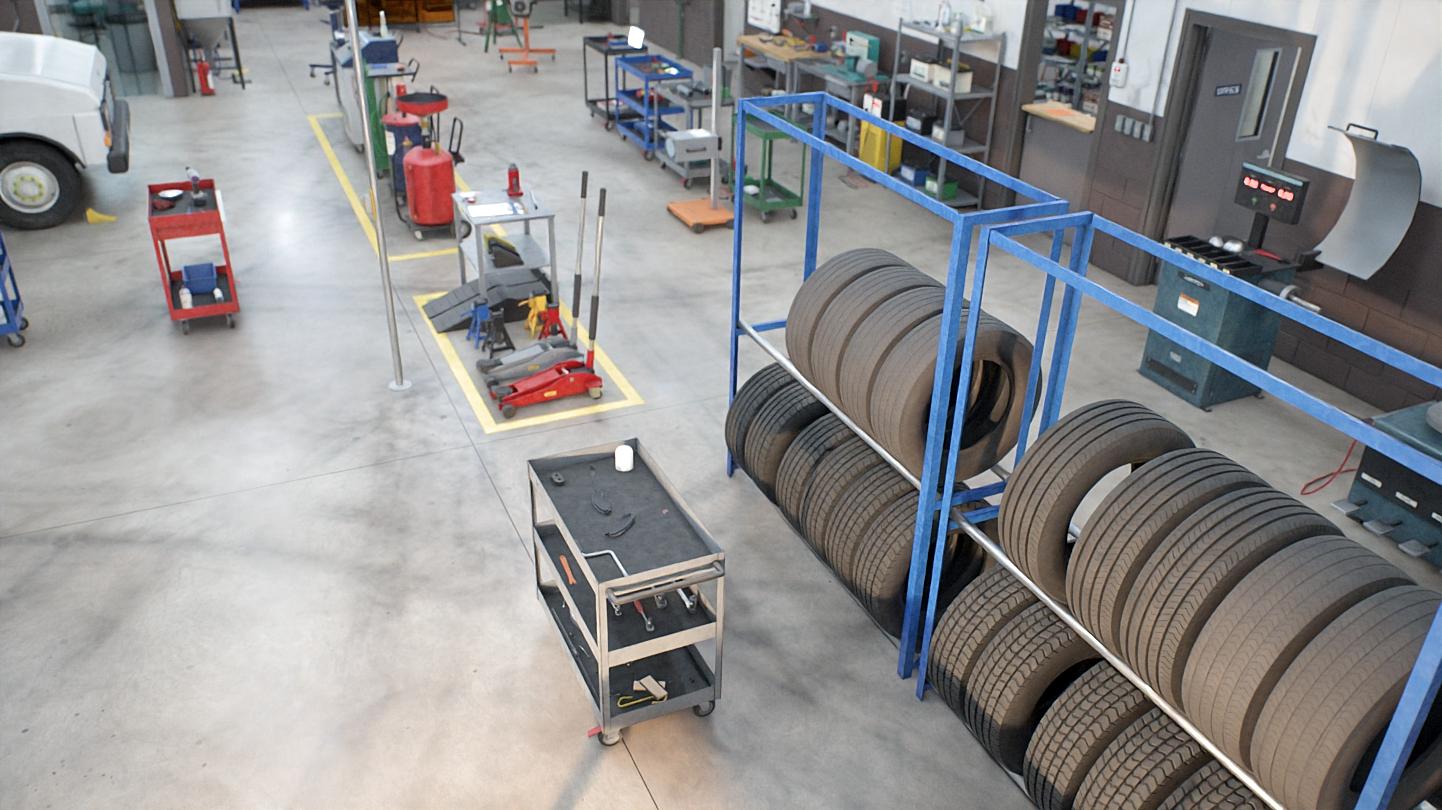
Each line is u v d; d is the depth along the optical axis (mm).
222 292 7921
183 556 5411
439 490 5983
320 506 5820
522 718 4521
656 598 4474
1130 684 3637
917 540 4453
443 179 9125
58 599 5101
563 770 4286
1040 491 3533
